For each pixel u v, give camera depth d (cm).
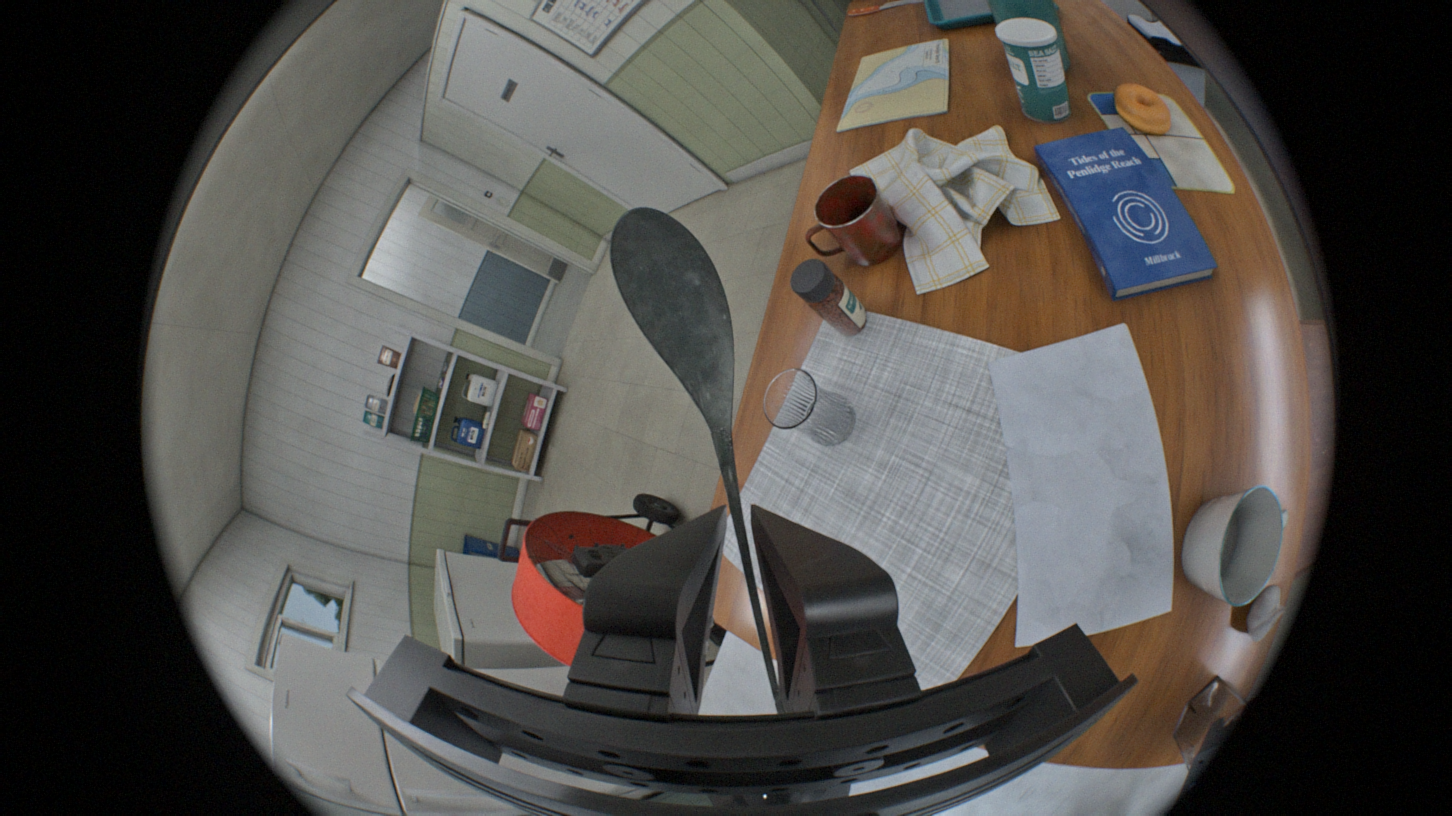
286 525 120.6
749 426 48.4
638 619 6.0
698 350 14.3
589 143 193.7
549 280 427.5
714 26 104.2
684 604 6.7
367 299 182.0
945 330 34.5
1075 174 24.2
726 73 130.9
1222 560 7.9
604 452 216.7
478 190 235.4
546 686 103.8
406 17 79.2
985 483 27.6
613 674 5.1
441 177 207.6
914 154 37.9
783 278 52.5
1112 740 8.5
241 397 86.5
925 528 30.1
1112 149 20.3
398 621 141.6
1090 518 20.0
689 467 162.7
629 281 12.1
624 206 263.6
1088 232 23.1
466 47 101.3
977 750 24.7
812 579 6.8
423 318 221.4
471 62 113.8
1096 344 22.9
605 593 6.3
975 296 33.0
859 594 6.2
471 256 347.9
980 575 25.2
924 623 26.7
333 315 160.1
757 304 165.3
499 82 134.6
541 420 277.6
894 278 40.3
